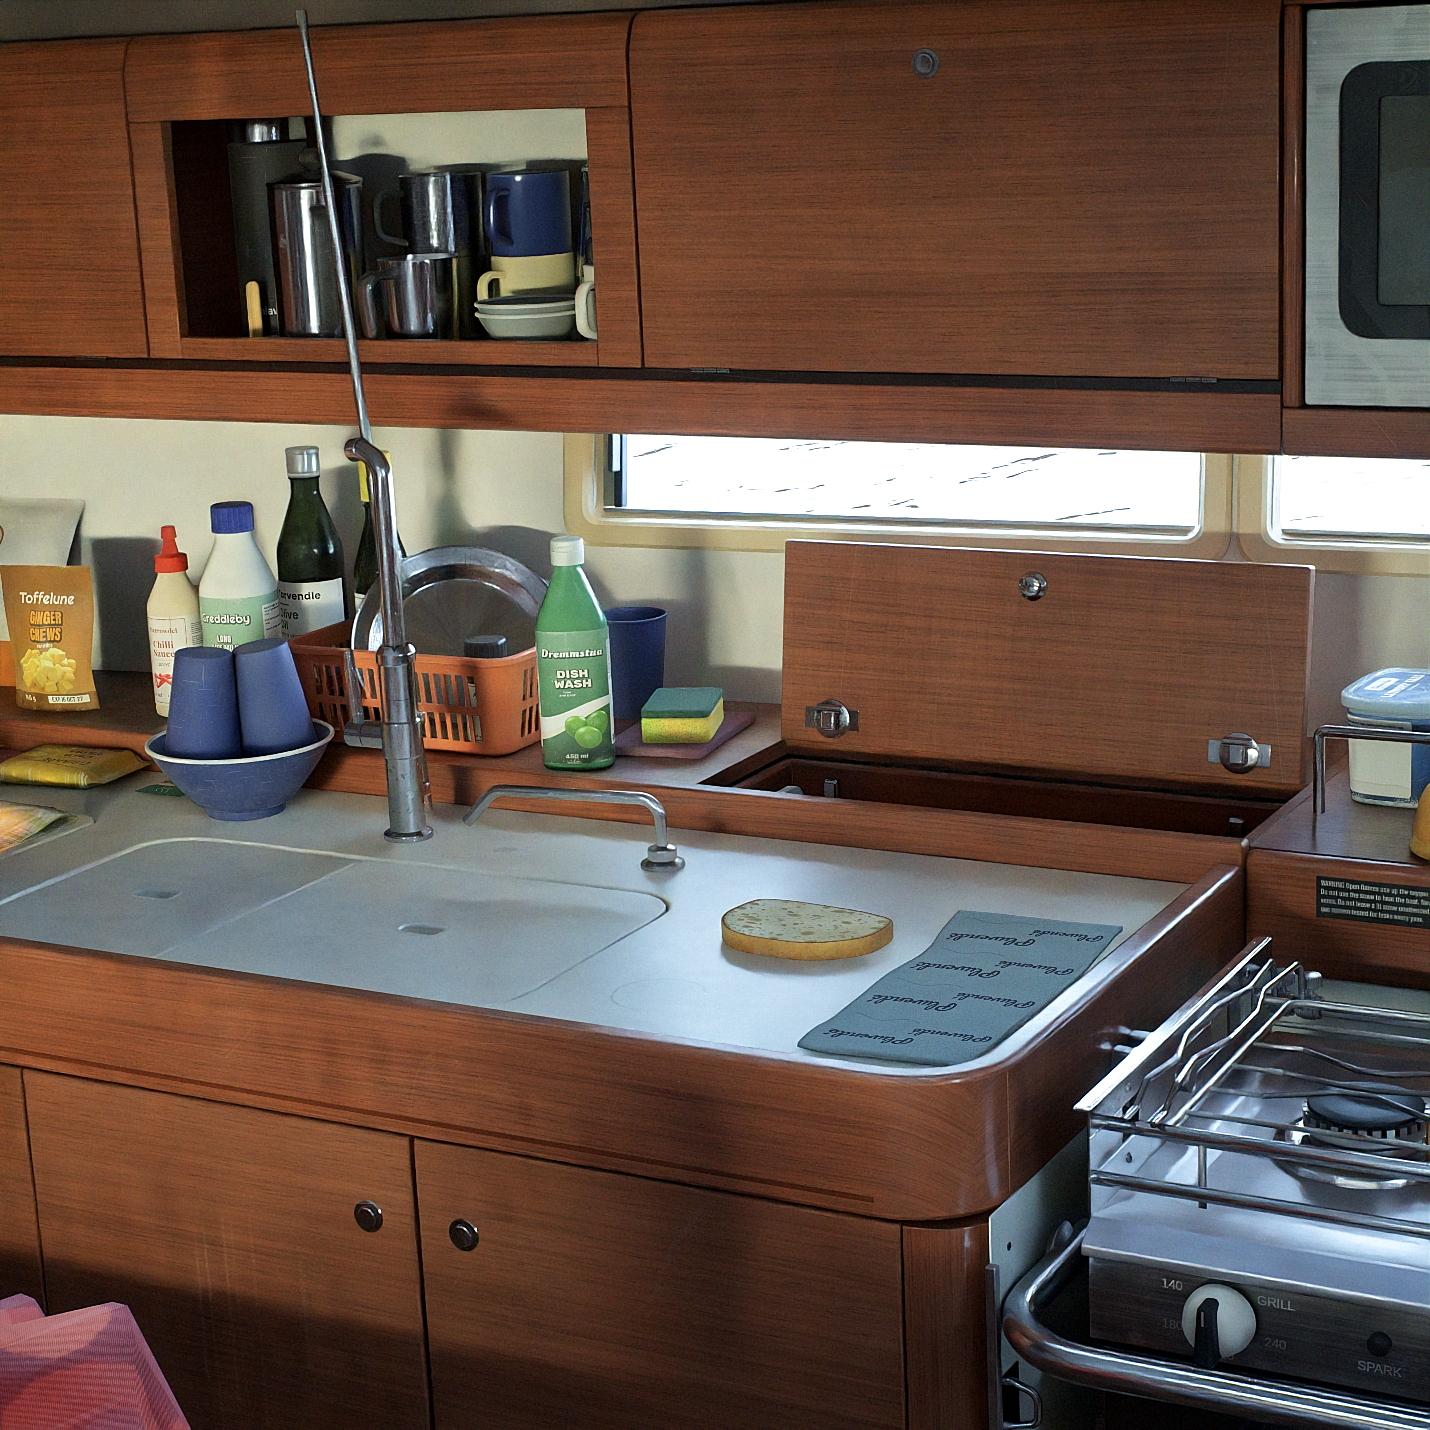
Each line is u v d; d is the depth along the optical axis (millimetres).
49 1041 2191
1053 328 2357
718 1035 1980
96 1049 2168
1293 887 2234
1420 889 2182
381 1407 2118
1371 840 2261
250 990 2078
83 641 2905
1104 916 2200
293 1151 2102
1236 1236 1820
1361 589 2550
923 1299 1863
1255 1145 1826
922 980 2058
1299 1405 1696
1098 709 2501
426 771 2535
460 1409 2080
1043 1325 1809
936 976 2065
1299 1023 2067
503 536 2906
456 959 2173
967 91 2346
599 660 2565
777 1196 1893
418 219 2790
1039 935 2146
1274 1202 1806
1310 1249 1796
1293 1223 1854
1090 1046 1975
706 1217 1932
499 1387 2057
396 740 2473
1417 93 2172
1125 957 2041
